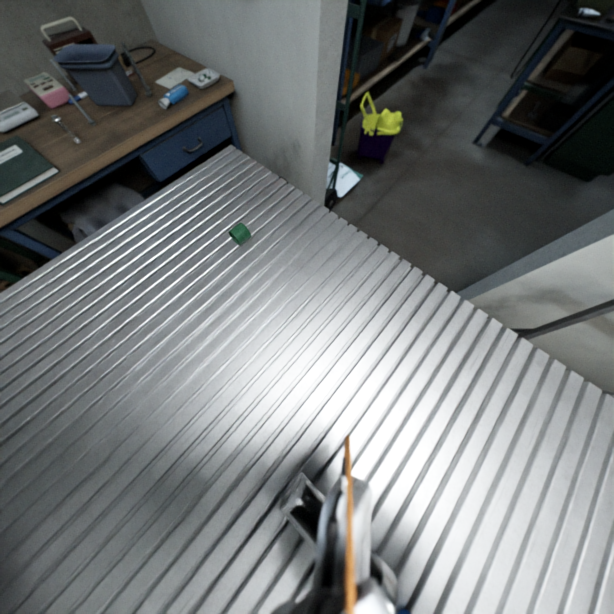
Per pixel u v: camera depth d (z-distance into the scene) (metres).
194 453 0.341
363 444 0.355
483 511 0.315
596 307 0.510
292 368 0.389
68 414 0.364
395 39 2.006
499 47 2.562
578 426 0.352
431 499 0.327
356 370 0.387
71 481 0.329
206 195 0.552
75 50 0.774
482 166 1.788
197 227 0.519
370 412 0.362
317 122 0.869
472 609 0.277
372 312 0.442
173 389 0.377
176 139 0.926
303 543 0.301
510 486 0.323
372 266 0.469
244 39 0.801
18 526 0.309
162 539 0.312
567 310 0.744
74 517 0.322
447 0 2.400
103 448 0.345
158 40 1.113
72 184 0.741
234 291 0.449
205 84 0.894
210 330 0.417
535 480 0.326
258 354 0.411
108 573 0.291
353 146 1.896
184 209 0.535
